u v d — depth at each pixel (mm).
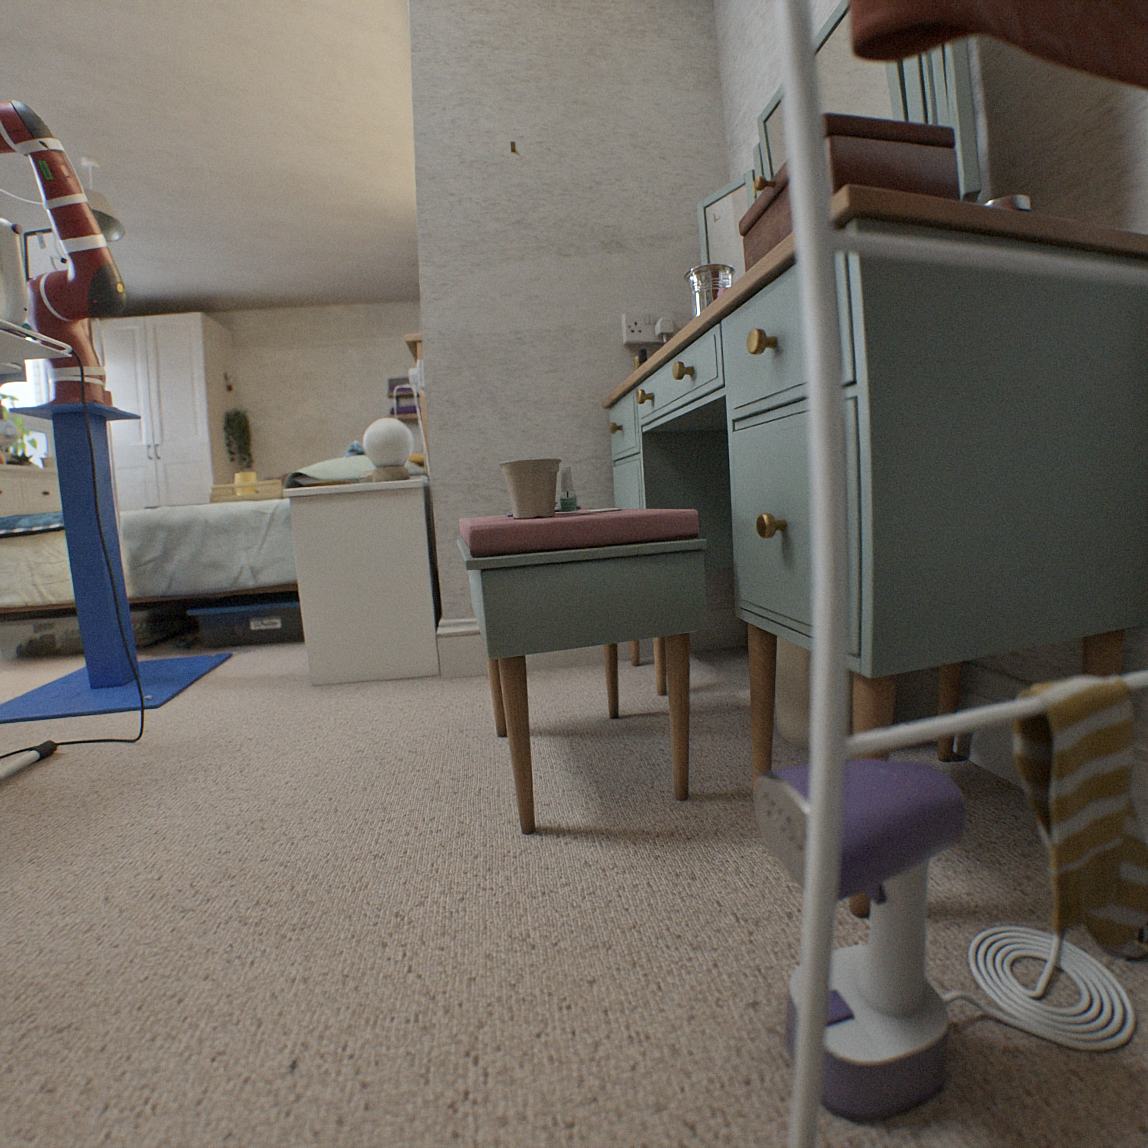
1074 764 255
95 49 1805
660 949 519
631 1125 349
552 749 1013
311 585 1422
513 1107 366
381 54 2056
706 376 788
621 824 754
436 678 1474
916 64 708
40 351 860
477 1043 422
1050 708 254
